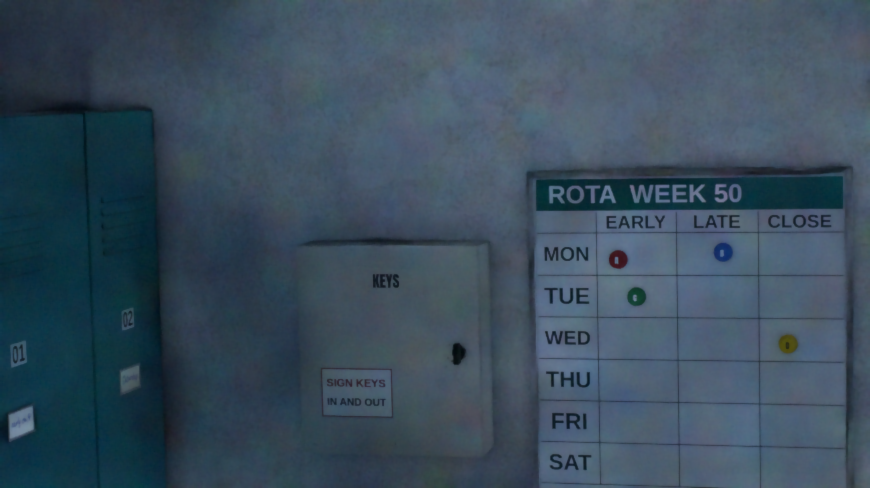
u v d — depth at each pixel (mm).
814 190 2956
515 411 3122
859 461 2990
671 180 3010
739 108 2987
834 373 2974
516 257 3098
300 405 3215
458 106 3099
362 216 3157
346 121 3149
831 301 2965
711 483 3039
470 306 3024
